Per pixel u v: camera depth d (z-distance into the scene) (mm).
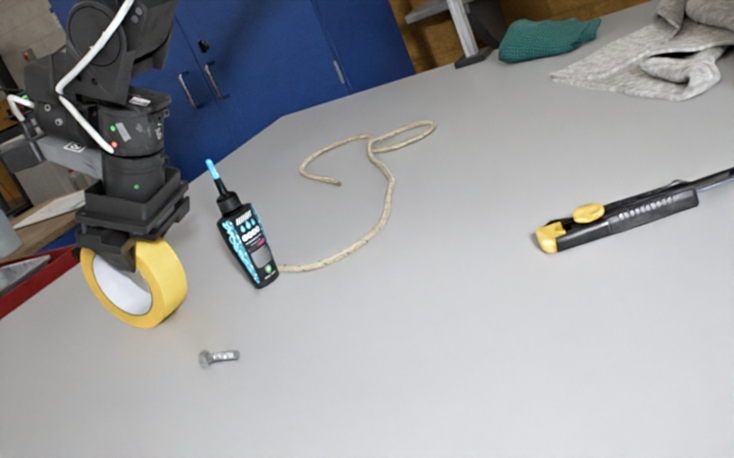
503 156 839
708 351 409
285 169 1201
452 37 2271
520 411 426
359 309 628
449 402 460
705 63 779
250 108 2134
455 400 460
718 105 726
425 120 1098
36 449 628
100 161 705
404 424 458
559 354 460
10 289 1279
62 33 7651
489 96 1111
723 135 658
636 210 562
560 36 1178
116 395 664
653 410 385
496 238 649
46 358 827
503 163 818
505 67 1246
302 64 1997
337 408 504
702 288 464
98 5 596
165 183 721
